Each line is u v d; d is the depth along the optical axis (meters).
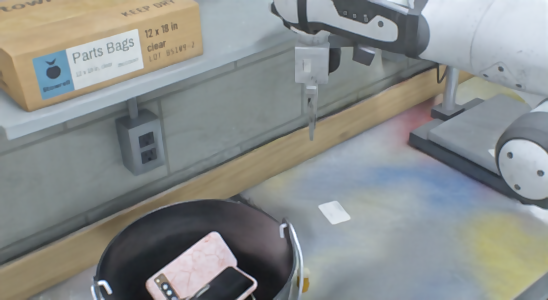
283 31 1.211
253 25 1.236
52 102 0.994
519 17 0.740
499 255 1.470
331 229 1.547
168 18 1.061
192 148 1.548
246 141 1.655
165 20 1.059
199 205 1.281
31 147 1.286
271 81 1.624
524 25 0.734
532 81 0.741
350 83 1.825
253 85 1.591
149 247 1.265
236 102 1.578
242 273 1.216
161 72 1.082
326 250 1.486
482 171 1.660
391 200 1.632
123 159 1.425
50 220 1.382
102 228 1.430
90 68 1.010
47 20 1.028
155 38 1.061
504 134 0.730
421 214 1.588
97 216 1.454
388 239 1.515
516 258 1.462
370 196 1.648
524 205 1.613
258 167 1.669
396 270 1.433
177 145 1.515
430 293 1.377
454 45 0.793
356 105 1.828
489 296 1.370
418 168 1.743
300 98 1.718
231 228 1.295
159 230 1.270
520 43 0.734
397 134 1.883
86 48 0.993
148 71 1.078
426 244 1.500
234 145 1.633
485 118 1.786
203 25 1.238
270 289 1.283
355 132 1.873
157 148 1.409
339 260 1.460
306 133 1.736
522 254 1.472
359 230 1.542
